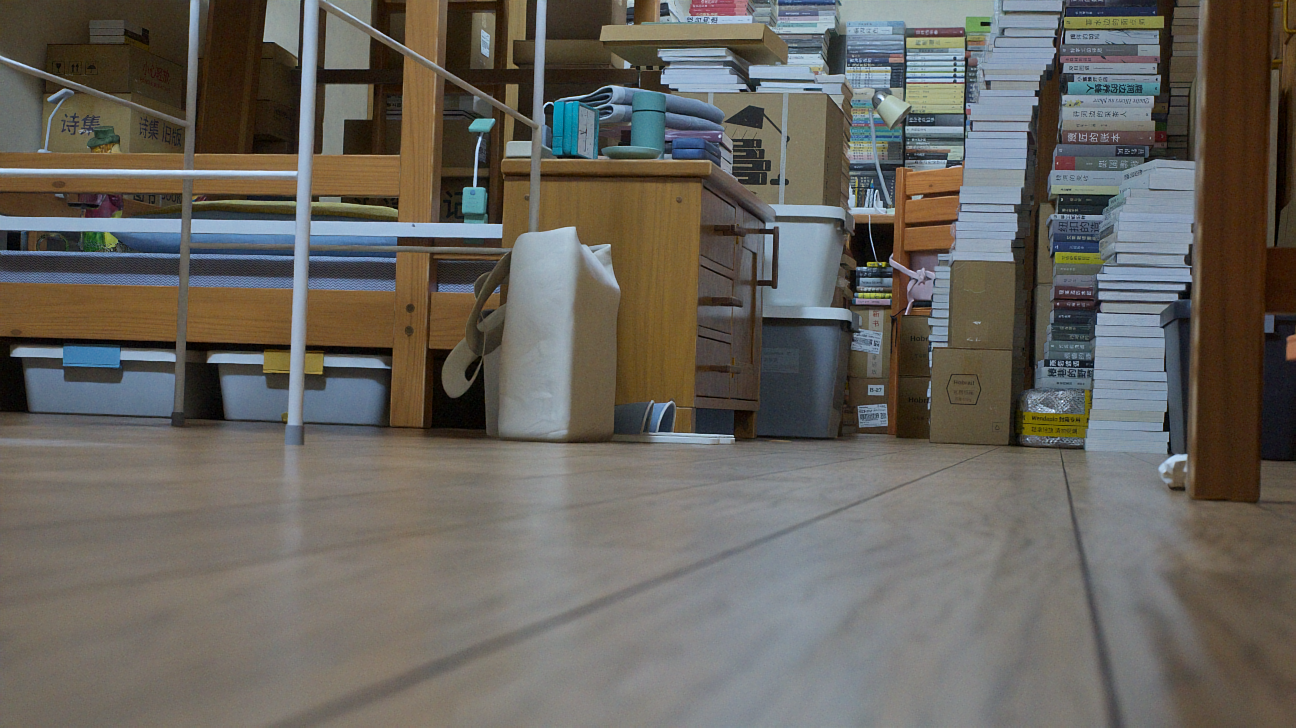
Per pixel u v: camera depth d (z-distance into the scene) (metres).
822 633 0.455
